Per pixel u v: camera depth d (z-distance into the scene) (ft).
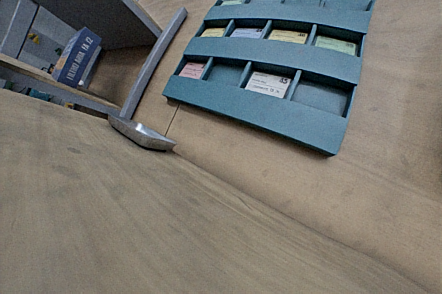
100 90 2.379
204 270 0.240
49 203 0.192
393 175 0.659
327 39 0.924
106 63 2.561
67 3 1.336
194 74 1.358
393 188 0.647
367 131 0.766
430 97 0.619
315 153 0.883
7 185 0.177
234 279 0.244
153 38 1.652
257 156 1.032
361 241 0.674
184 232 0.326
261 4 1.123
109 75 2.332
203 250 0.294
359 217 0.710
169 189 0.518
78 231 0.183
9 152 0.236
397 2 0.756
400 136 0.666
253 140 1.064
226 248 0.333
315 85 0.932
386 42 0.751
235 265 0.285
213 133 1.208
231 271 0.263
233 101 1.060
